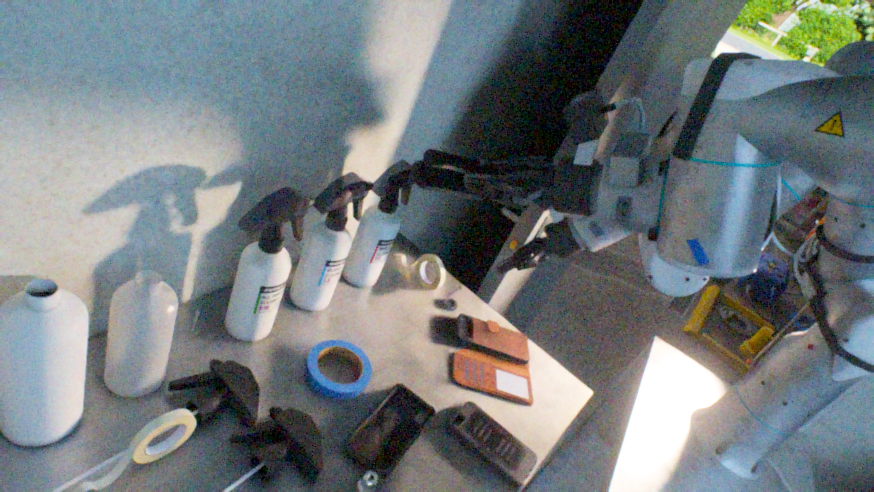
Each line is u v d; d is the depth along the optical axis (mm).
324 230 881
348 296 1020
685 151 533
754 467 1066
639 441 1027
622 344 2889
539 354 1100
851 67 807
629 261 3714
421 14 877
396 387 875
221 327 854
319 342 905
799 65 480
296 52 726
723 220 528
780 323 3841
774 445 1033
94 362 729
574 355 2655
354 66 831
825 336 920
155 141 644
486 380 976
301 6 686
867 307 878
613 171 643
